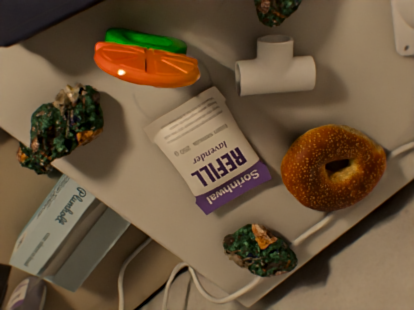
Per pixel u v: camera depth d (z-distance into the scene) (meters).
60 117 0.427
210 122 0.470
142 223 0.524
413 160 0.533
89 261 0.695
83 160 0.482
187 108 0.464
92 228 0.671
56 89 0.447
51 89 0.446
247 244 0.524
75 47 0.432
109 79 0.449
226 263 0.564
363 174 0.500
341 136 0.476
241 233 0.527
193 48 0.447
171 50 0.393
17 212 0.716
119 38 0.392
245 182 0.509
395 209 0.586
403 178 0.542
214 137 0.475
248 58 0.458
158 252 0.781
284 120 0.491
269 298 0.640
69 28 0.425
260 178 0.508
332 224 0.558
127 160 0.489
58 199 0.644
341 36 0.460
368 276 0.553
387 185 0.544
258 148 0.502
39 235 0.665
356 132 0.492
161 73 0.339
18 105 0.449
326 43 0.461
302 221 0.551
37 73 0.438
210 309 0.710
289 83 0.440
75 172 0.487
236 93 0.472
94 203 0.665
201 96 0.460
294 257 0.526
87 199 0.649
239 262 0.531
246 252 0.524
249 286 0.567
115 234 0.680
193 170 0.488
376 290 0.534
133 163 0.491
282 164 0.495
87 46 0.433
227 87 0.468
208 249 0.551
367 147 0.488
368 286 0.544
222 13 0.436
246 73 0.433
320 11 0.446
